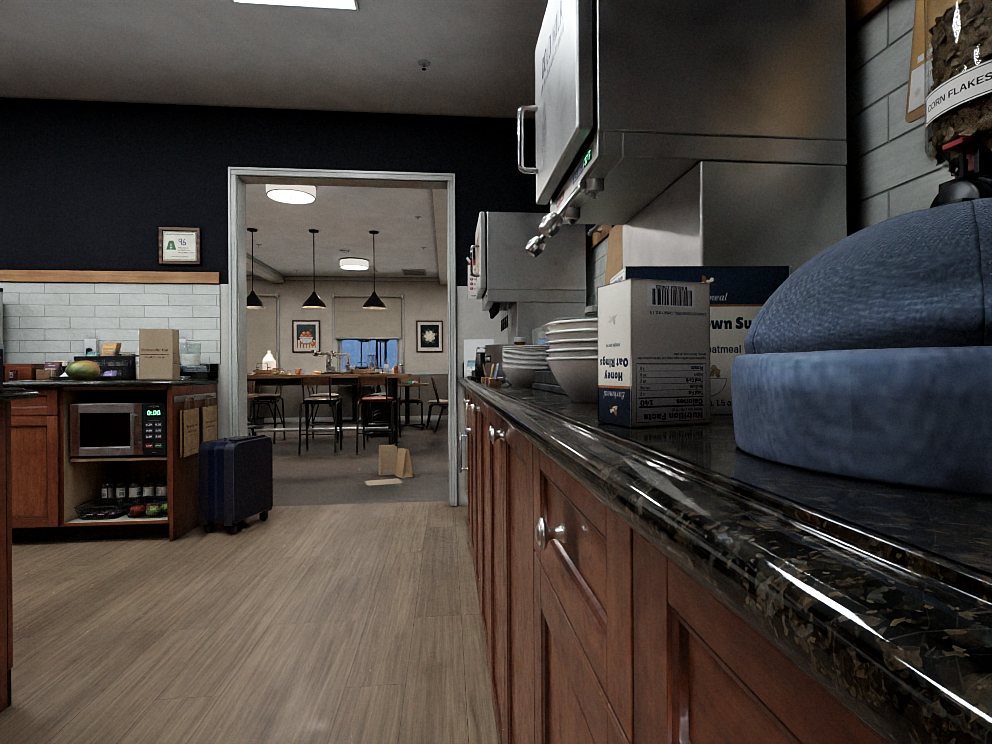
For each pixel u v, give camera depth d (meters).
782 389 0.229
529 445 0.736
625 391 0.394
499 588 1.259
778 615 0.134
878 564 0.130
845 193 0.911
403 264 9.221
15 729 1.466
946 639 0.099
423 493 4.266
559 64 0.989
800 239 0.902
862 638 0.109
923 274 0.197
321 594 2.342
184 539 3.127
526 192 3.917
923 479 0.184
